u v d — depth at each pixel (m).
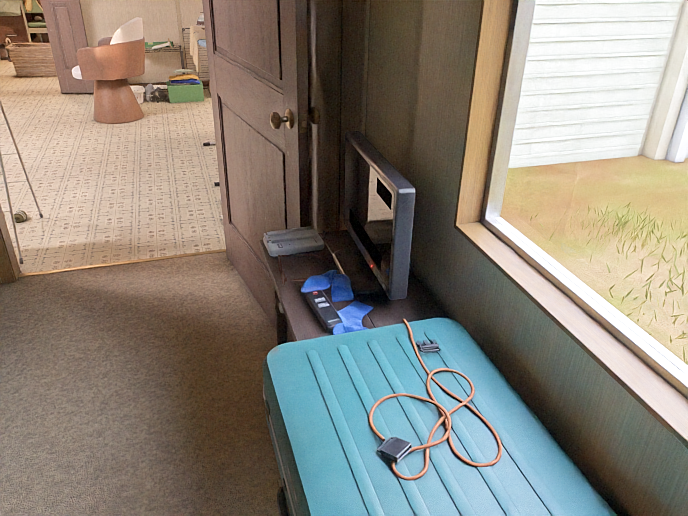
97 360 2.214
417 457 0.936
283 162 1.900
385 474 0.905
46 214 3.351
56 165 4.058
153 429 1.910
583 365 0.969
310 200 2.835
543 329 1.068
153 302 2.569
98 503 1.659
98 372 2.154
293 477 0.930
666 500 0.828
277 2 1.661
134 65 4.813
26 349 2.265
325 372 1.112
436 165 1.416
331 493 0.873
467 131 1.235
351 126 2.039
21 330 2.372
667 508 0.828
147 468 1.771
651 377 0.881
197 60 3.565
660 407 0.824
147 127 4.892
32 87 6.079
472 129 1.234
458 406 1.023
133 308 2.525
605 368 0.908
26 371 2.152
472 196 1.318
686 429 0.788
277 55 1.742
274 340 2.342
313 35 2.379
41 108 5.362
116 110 4.938
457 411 1.029
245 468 1.777
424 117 1.447
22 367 2.171
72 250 2.977
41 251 2.962
